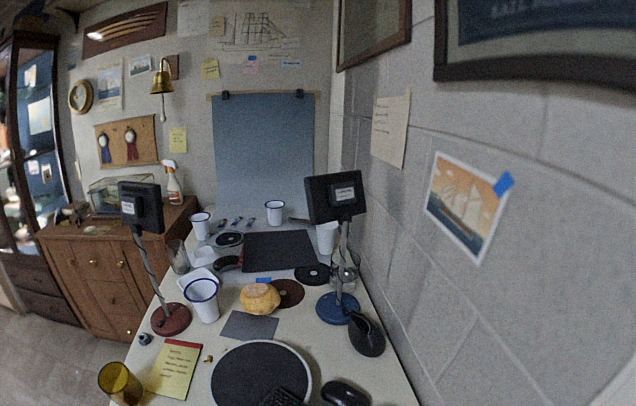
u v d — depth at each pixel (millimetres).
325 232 806
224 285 674
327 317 571
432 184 383
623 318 82
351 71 786
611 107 96
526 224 207
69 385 612
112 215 880
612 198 109
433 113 366
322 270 770
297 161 1232
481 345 257
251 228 1008
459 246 314
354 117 800
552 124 163
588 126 124
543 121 176
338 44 879
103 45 767
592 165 126
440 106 345
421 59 375
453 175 329
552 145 167
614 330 88
